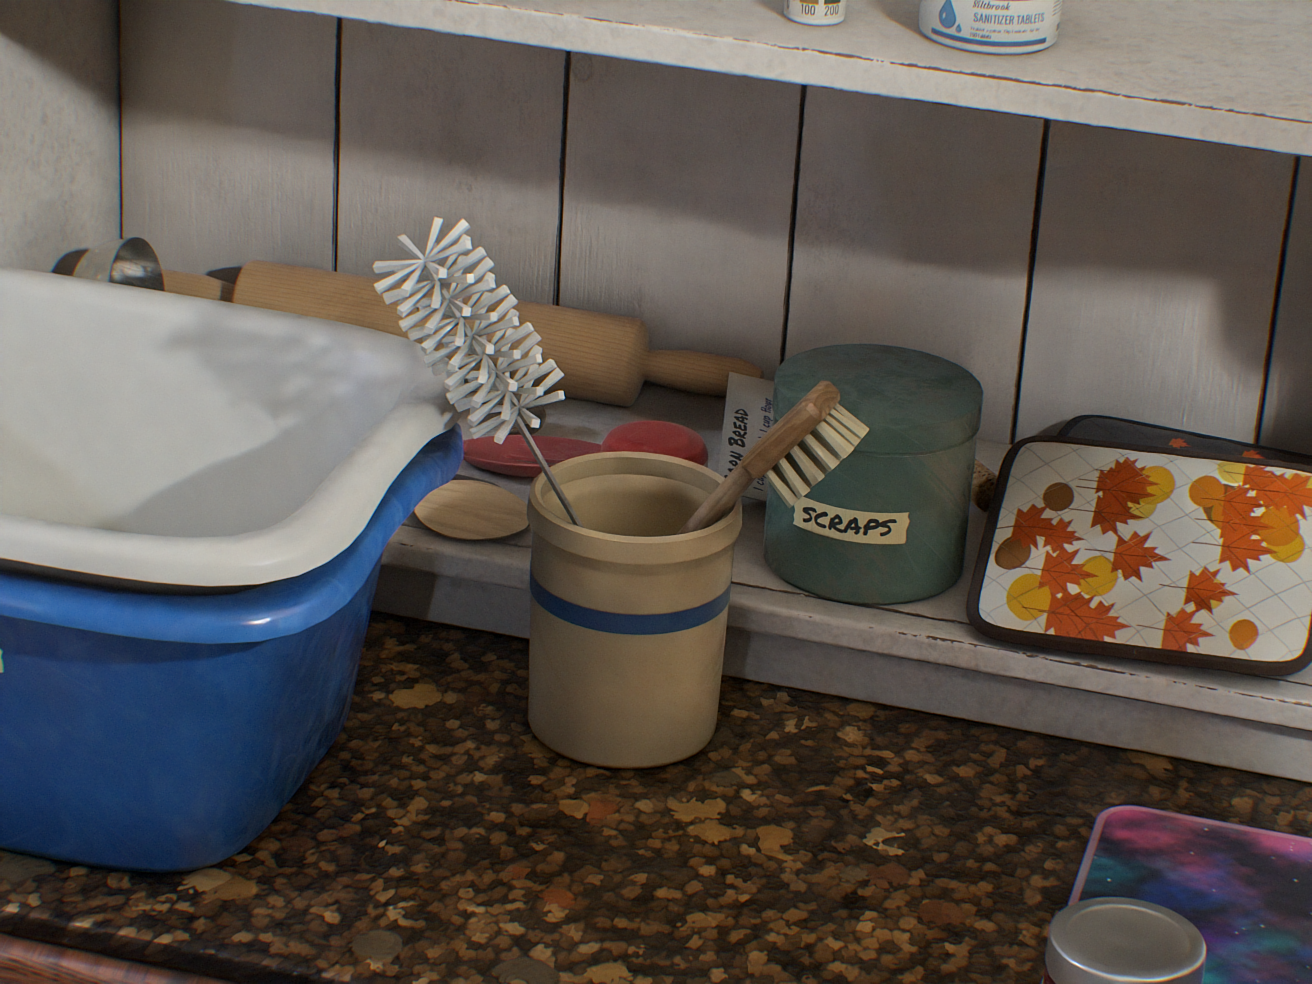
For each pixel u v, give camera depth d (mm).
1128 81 1725
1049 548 1929
